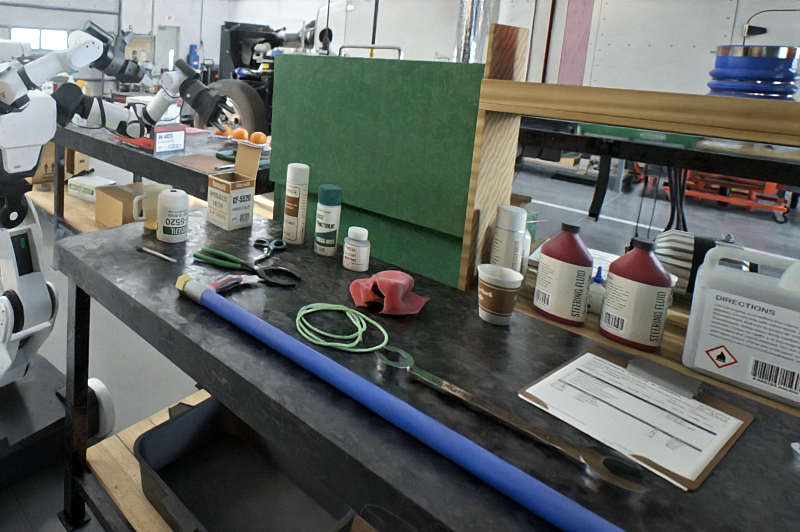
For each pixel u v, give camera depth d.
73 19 13.352
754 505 0.693
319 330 1.068
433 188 1.557
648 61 3.034
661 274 1.089
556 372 0.964
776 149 2.676
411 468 0.729
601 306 1.258
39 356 2.170
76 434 1.562
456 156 1.497
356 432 0.793
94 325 2.738
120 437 1.703
